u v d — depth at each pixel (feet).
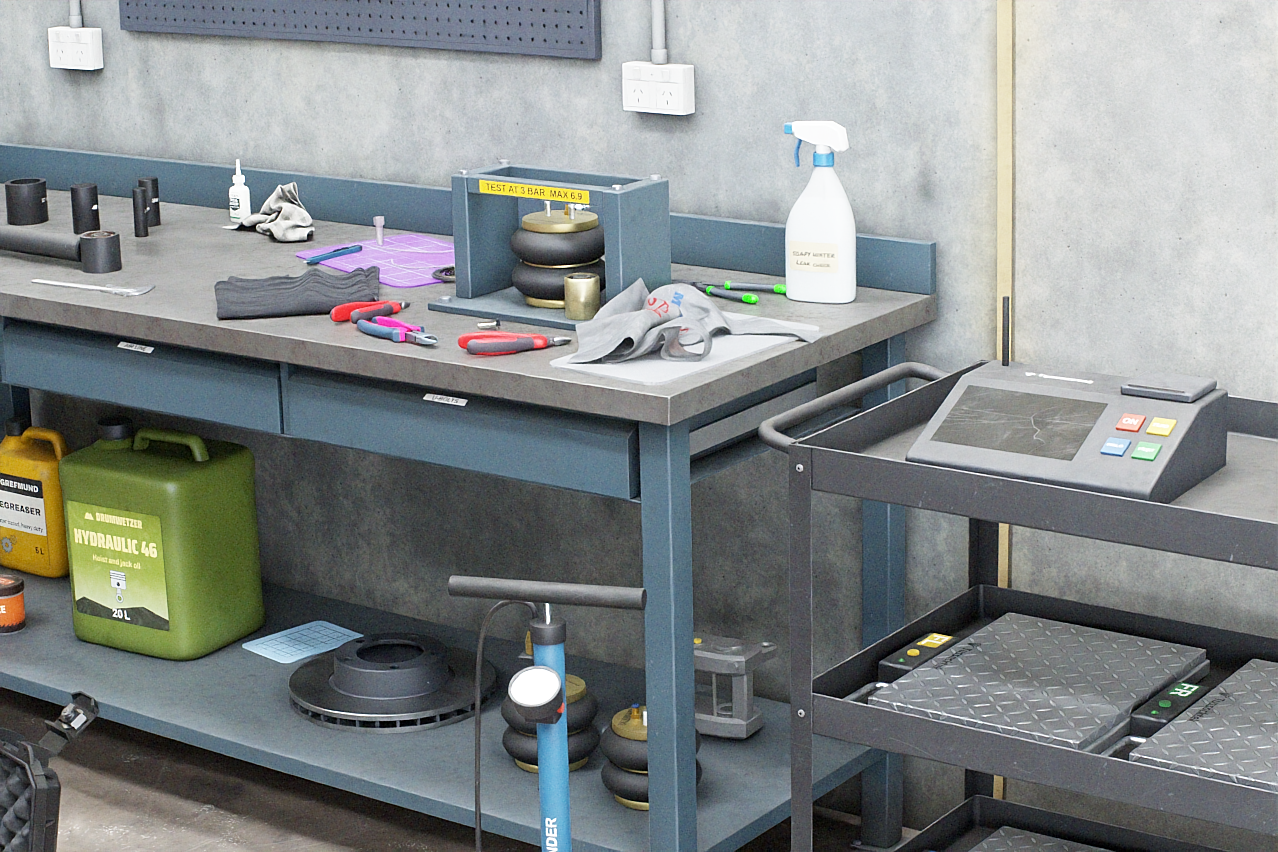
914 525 13.683
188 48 15.975
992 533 12.642
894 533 13.424
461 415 12.395
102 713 14.489
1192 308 12.451
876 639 13.579
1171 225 12.415
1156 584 12.913
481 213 13.185
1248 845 12.926
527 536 15.269
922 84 13.042
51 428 17.554
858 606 14.011
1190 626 12.098
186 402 13.487
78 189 15.287
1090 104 12.519
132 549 14.986
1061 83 12.584
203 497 14.936
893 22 13.055
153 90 16.237
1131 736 11.084
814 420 13.111
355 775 13.410
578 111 14.339
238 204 15.486
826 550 14.050
